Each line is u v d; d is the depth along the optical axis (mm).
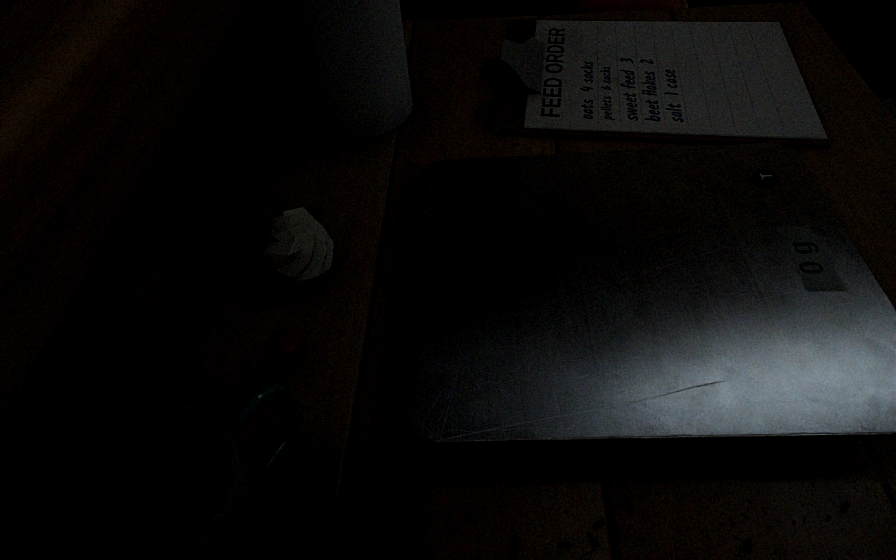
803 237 396
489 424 319
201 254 438
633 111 541
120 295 343
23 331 63
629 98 555
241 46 517
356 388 373
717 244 396
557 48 623
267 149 544
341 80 495
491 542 307
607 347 347
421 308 374
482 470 332
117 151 79
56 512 238
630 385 330
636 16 670
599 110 546
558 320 362
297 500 327
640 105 547
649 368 337
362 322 406
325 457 343
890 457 326
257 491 264
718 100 544
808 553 297
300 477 336
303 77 513
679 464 329
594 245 402
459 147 530
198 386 379
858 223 441
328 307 417
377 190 498
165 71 91
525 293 378
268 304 421
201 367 389
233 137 497
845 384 324
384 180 506
